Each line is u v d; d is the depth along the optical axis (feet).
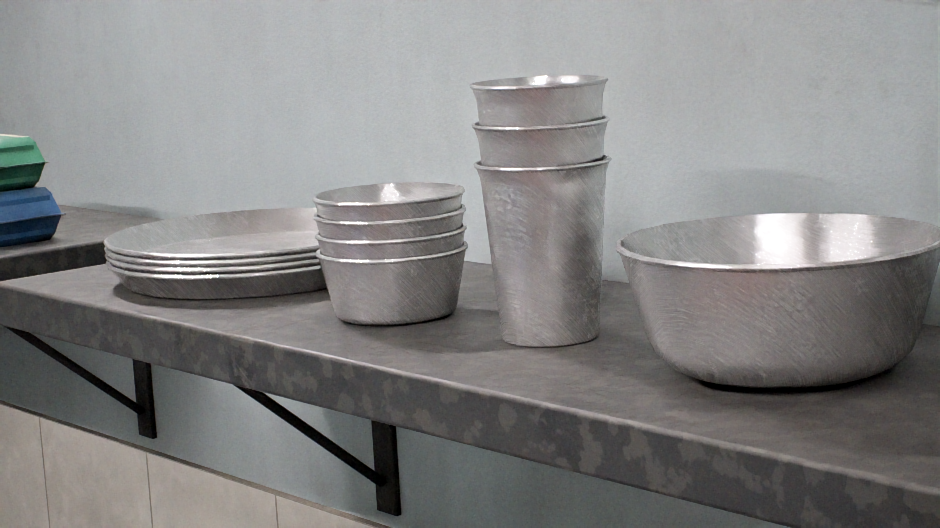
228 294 3.682
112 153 5.162
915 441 2.382
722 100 3.385
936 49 3.010
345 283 3.321
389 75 4.138
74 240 4.659
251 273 3.646
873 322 2.591
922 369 2.776
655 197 3.554
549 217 3.018
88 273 4.120
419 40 4.038
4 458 5.959
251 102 4.584
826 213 2.982
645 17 3.503
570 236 3.034
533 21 3.746
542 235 3.025
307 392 3.168
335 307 3.380
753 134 3.339
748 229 3.008
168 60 4.857
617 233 3.650
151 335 3.556
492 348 3.093
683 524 3.629
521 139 2.995
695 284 2.596
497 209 3.054
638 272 2.695
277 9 4.437
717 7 3.360
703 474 2.464
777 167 3.307
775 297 2.552
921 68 3.038
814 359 2.590
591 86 3.010
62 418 5.647
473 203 3.979
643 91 3.536
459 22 3.924
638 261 2.670
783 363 2.596
